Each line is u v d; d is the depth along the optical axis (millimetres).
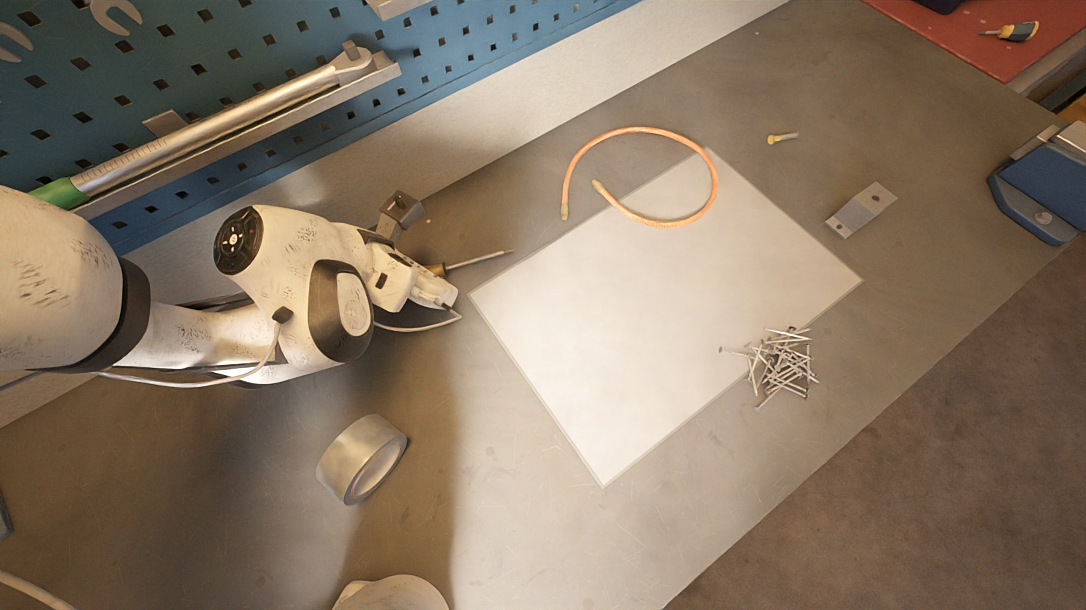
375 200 698
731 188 746
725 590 1209
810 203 731
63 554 544
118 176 405
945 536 1247
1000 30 891
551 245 710
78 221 244
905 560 1226
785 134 781
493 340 646
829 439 572
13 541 552
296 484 570
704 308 654
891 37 899
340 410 609
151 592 524
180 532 550
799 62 876
